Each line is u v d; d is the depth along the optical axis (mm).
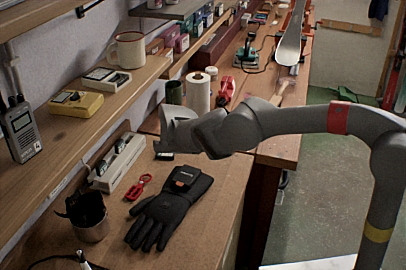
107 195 980
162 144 704
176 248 834
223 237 864
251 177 1330
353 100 3281
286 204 2156
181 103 1471
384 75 3159
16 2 408
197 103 1232
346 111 424
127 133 1157
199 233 874
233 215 925
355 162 2497
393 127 412
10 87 677
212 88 1608
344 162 2498
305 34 2264
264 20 2459
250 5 2552
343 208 2117
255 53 1826
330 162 2498
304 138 2748
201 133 560
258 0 2895
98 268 778
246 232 1523
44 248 816
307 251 1854
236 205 956
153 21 1289
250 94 1565
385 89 3276
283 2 2990
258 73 1751
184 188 960
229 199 975
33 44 716
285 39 1729
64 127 702
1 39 341
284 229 1989
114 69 870
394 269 1721
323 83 3473
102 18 958
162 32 1392
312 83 3514
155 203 907
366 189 2256
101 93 823
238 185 1022
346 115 422
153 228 849
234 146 530
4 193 538
